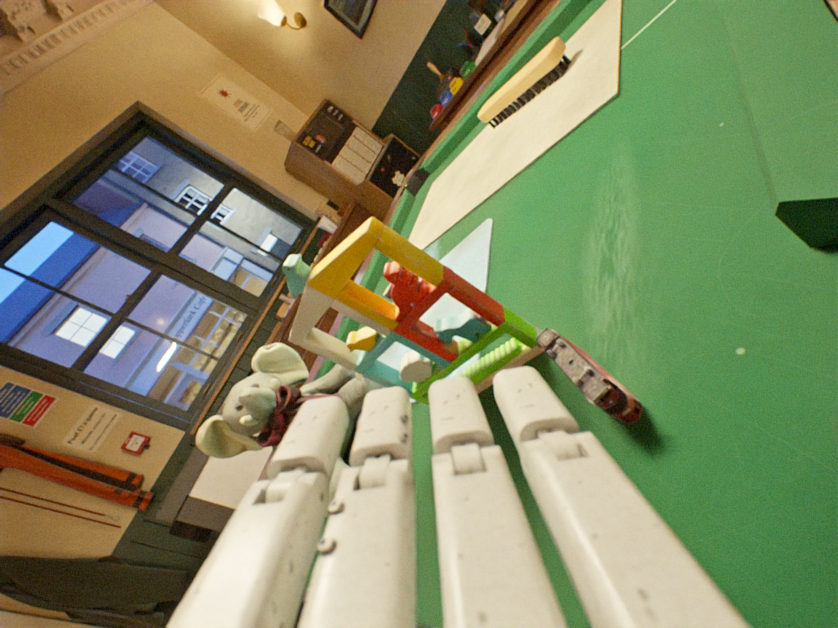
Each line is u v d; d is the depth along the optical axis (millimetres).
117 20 2283
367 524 59
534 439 81
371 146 2747
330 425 93
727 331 191
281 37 2415
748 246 204
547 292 339
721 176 243
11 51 1891
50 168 1894
